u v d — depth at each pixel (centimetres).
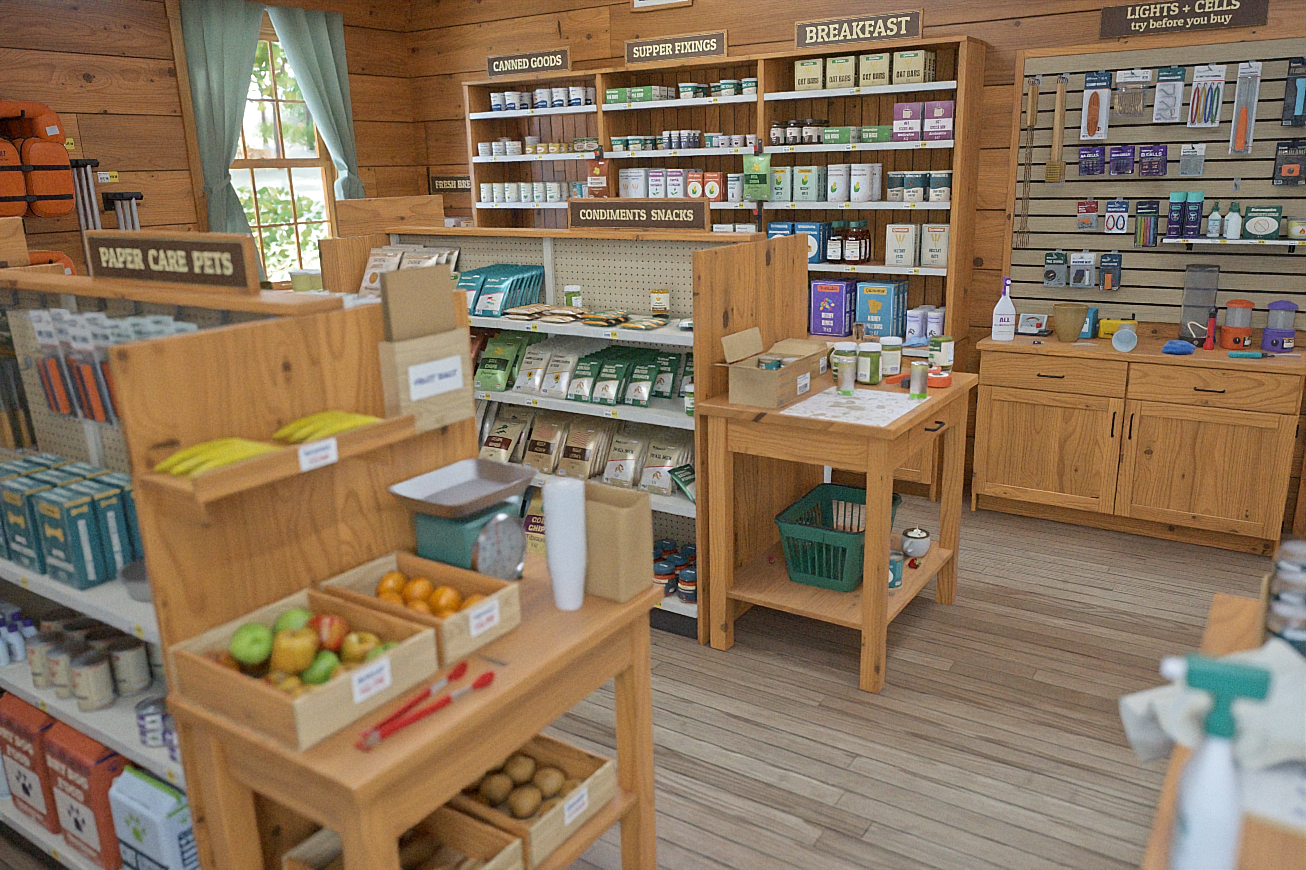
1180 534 415.8
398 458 210.4
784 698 302.5
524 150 607.5
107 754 210.0
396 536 212.7
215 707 164.4
